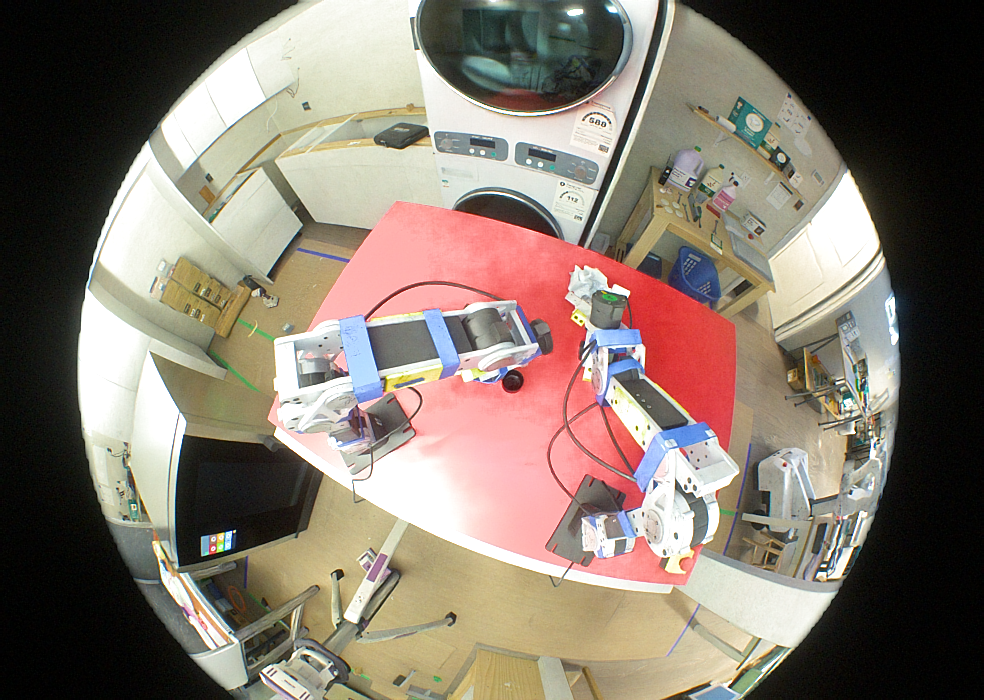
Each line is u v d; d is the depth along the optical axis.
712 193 0.939
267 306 1.720
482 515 0.559
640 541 0.524
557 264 0.742
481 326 0.307
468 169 0.862
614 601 1.153
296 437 0.608
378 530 1.316
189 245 1.110
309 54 0.602
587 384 0.641
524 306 0.702
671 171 0.913
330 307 0.716
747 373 1.543
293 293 1.783
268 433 0.877
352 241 1.907
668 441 0.226
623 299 0.398
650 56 0.302
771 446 1.361
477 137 0.704
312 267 1.849
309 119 1.276
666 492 0.217
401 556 1.273
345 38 0.557
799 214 0.630
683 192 1.017
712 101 0.499
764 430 1.405
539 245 0.763
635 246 1.217
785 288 1.468
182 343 1.236
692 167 0.864
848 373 0.690
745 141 0.526
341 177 1.280
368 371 0.226
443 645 1.085
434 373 0.272
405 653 1.051
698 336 0.676
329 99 1.095
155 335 0.841
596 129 0.540
